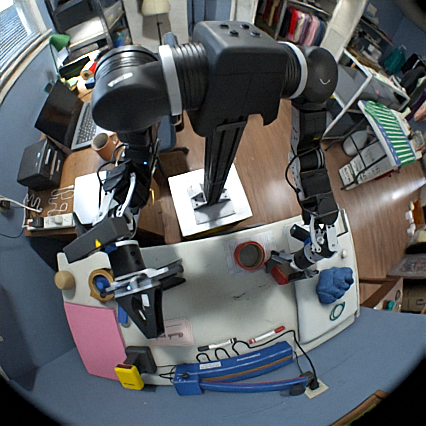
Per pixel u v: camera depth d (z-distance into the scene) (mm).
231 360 363
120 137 280
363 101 887
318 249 318
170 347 404
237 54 141
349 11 897
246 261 522
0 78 283
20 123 529
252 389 217
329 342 380
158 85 168
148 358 350
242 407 191
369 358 146
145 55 172
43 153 484
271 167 1472
